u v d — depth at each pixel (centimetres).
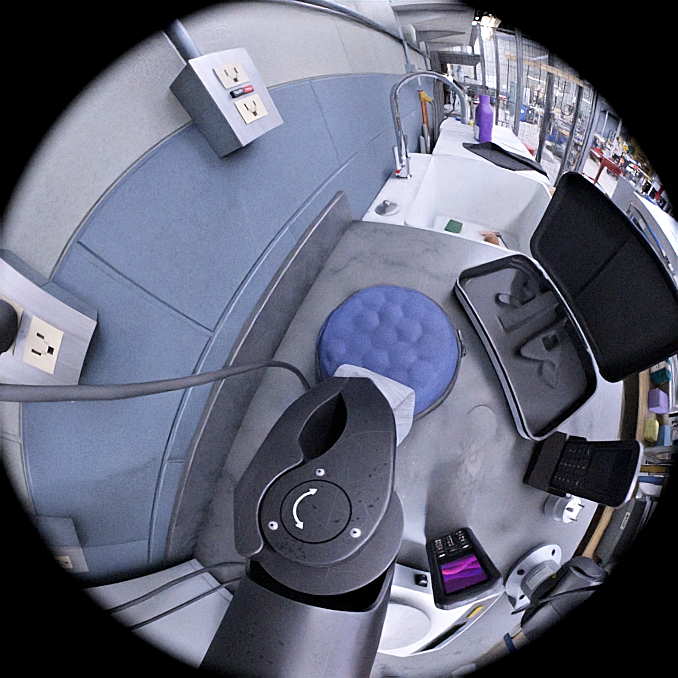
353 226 40.8
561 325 18.6
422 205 54.0
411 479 21.1
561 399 16.6
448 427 22.4
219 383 25.0
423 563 15.1
